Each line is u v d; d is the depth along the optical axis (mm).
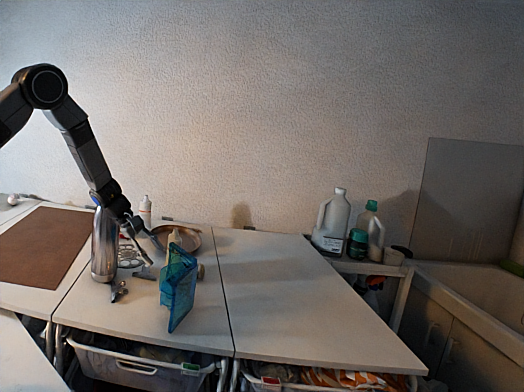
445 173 1013
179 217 1189
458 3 968
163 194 1193
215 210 1165
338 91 1064
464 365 733
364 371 425
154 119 1178
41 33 1227
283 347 460
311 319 537
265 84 1104
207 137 1151
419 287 920
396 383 418
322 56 1064
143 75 1172
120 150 1207
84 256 740
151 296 594
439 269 993
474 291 970
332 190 1091
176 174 1179
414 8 996
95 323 492
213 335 486
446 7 976
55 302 537
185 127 1161
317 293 632
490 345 673
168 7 1139
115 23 1175
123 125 1198
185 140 1165
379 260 866
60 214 1018
